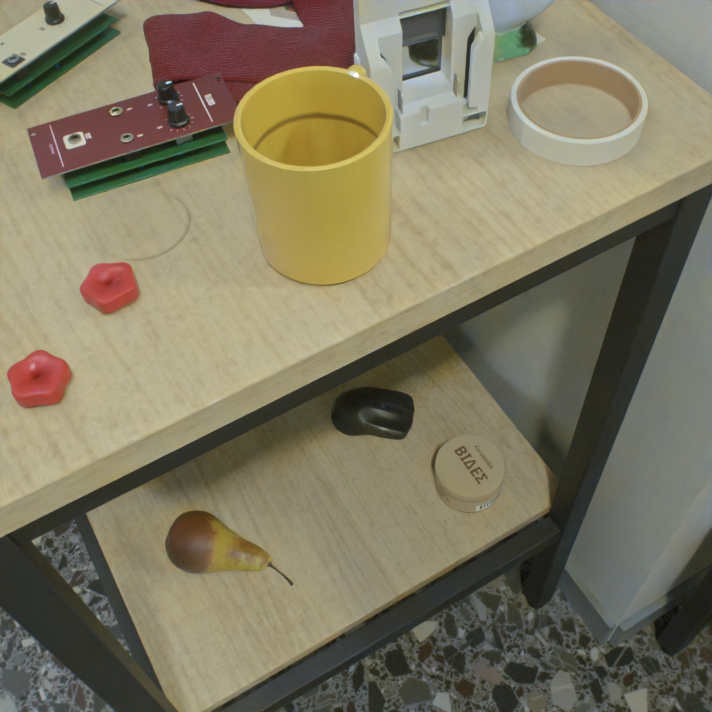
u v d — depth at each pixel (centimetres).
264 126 48.0
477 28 51.8
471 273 50.3
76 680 122.0
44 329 49.0
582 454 88.8
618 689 119.0
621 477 97.7
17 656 124.2
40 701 120.5
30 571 49.2
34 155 53.6
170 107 53.8
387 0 48.8
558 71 58.8
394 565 98.9
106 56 63.3
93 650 60.4
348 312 48.9
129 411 45.6
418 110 54.2
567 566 122.0
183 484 105.7
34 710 119.8
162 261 51.6
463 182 54.6
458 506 101.2
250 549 97.1
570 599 125.2
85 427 45.2
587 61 58.1
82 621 56.7
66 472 43.7
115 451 44.4
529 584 121.5
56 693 121.1
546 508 102.4
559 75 59.1
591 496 97.5
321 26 63.1
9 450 44.5
